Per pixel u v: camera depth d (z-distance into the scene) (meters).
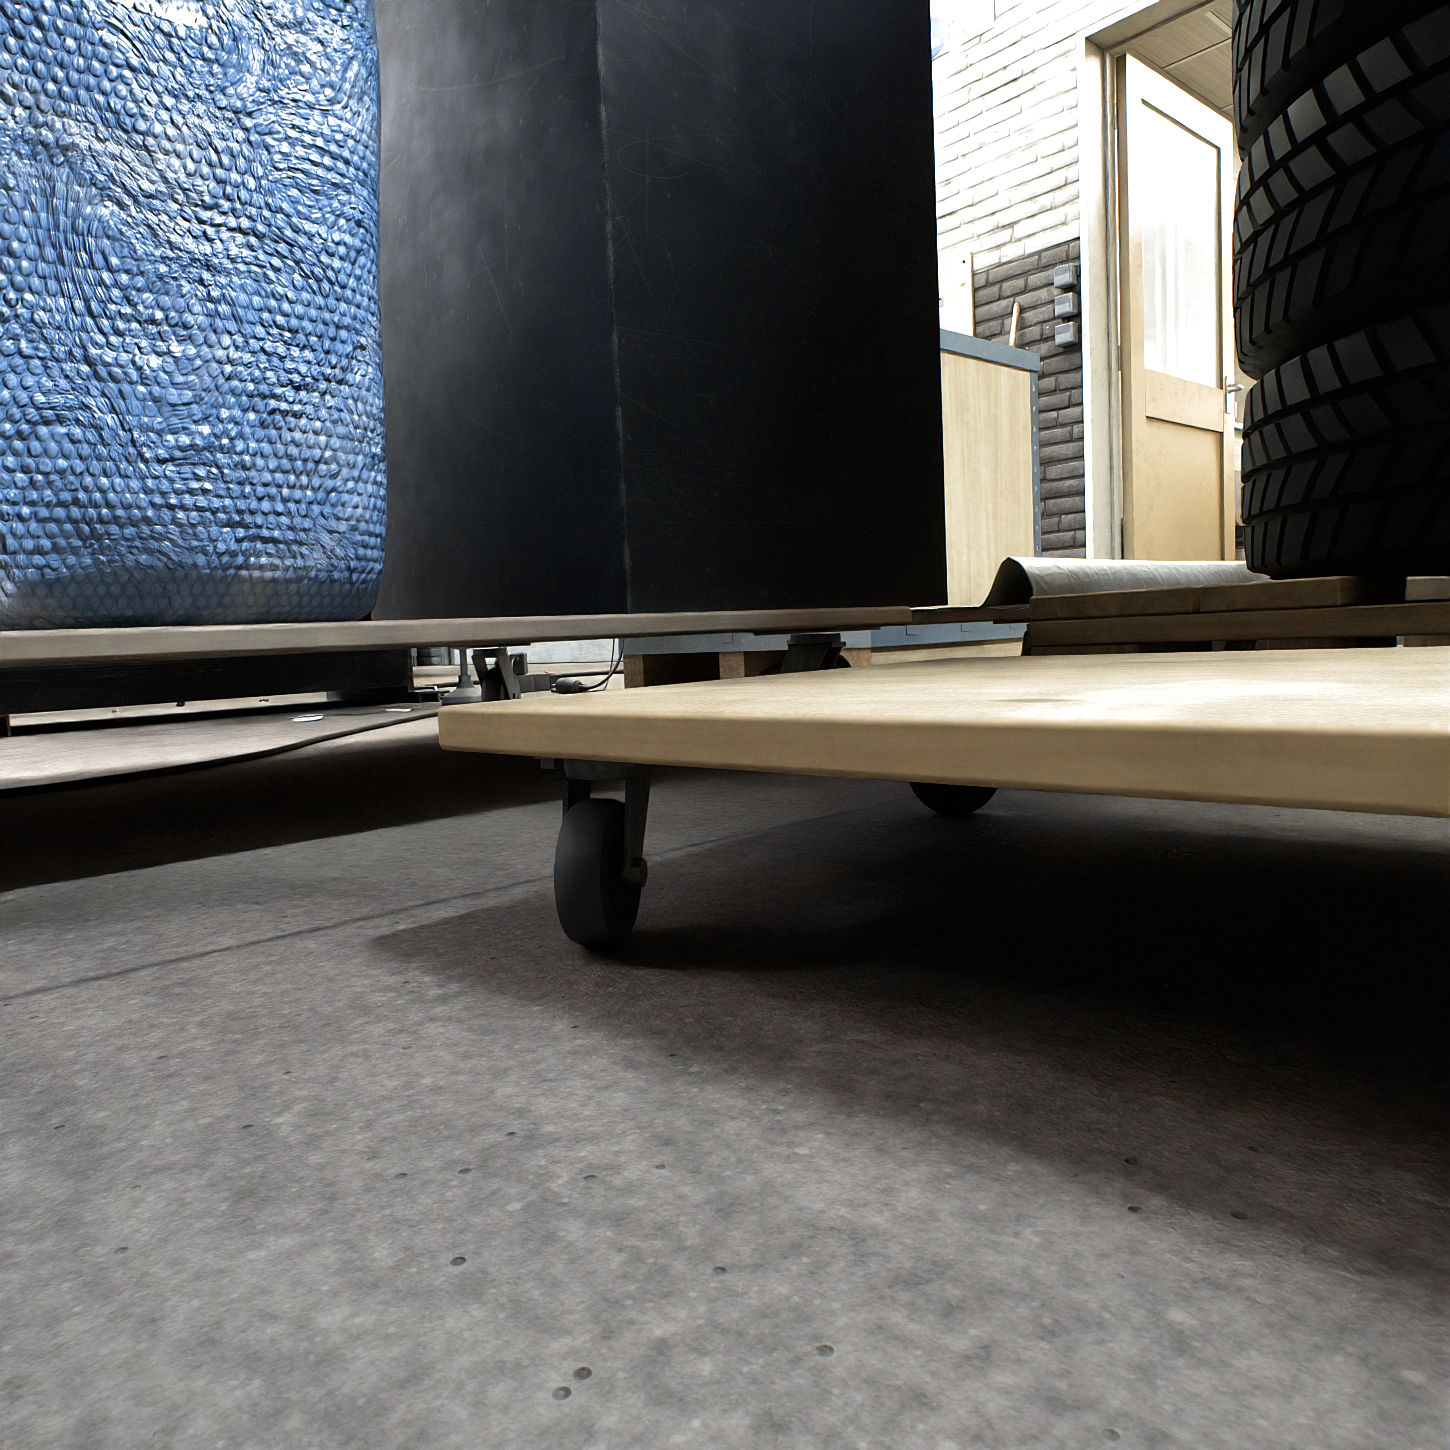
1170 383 3.977
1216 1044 0.300
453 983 0.387
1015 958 0.385
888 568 1.037
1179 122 3.973
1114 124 3.731
